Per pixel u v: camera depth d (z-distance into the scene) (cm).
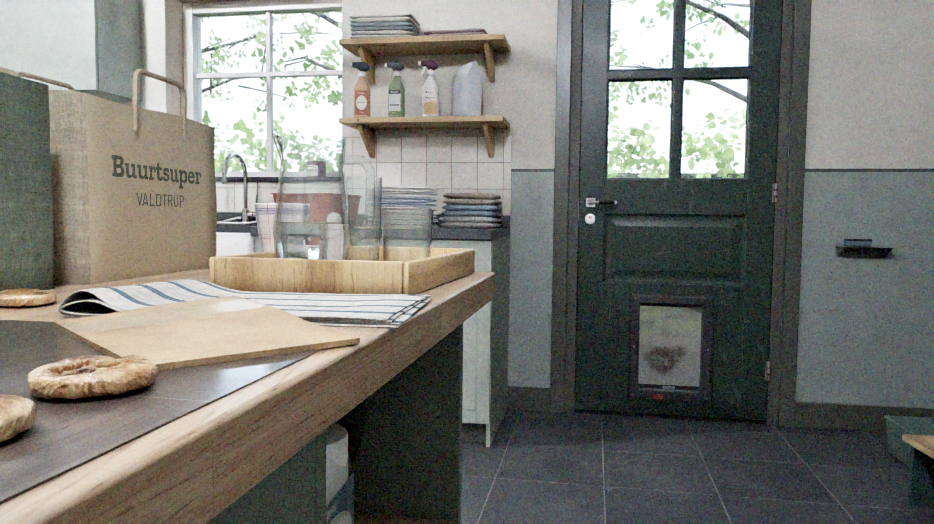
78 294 60.5
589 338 342.3
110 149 91.2
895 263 316.2
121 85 360.3
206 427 29.9
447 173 349.1
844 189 318.1
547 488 248.9
